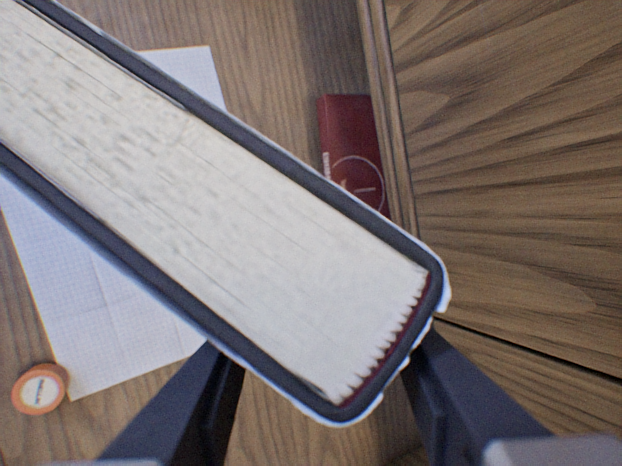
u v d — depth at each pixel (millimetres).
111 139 83
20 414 333
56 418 344
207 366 74
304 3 421
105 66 88
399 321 70
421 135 239
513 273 199
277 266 74
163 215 78
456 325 254
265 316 72
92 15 342
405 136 253
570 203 164
